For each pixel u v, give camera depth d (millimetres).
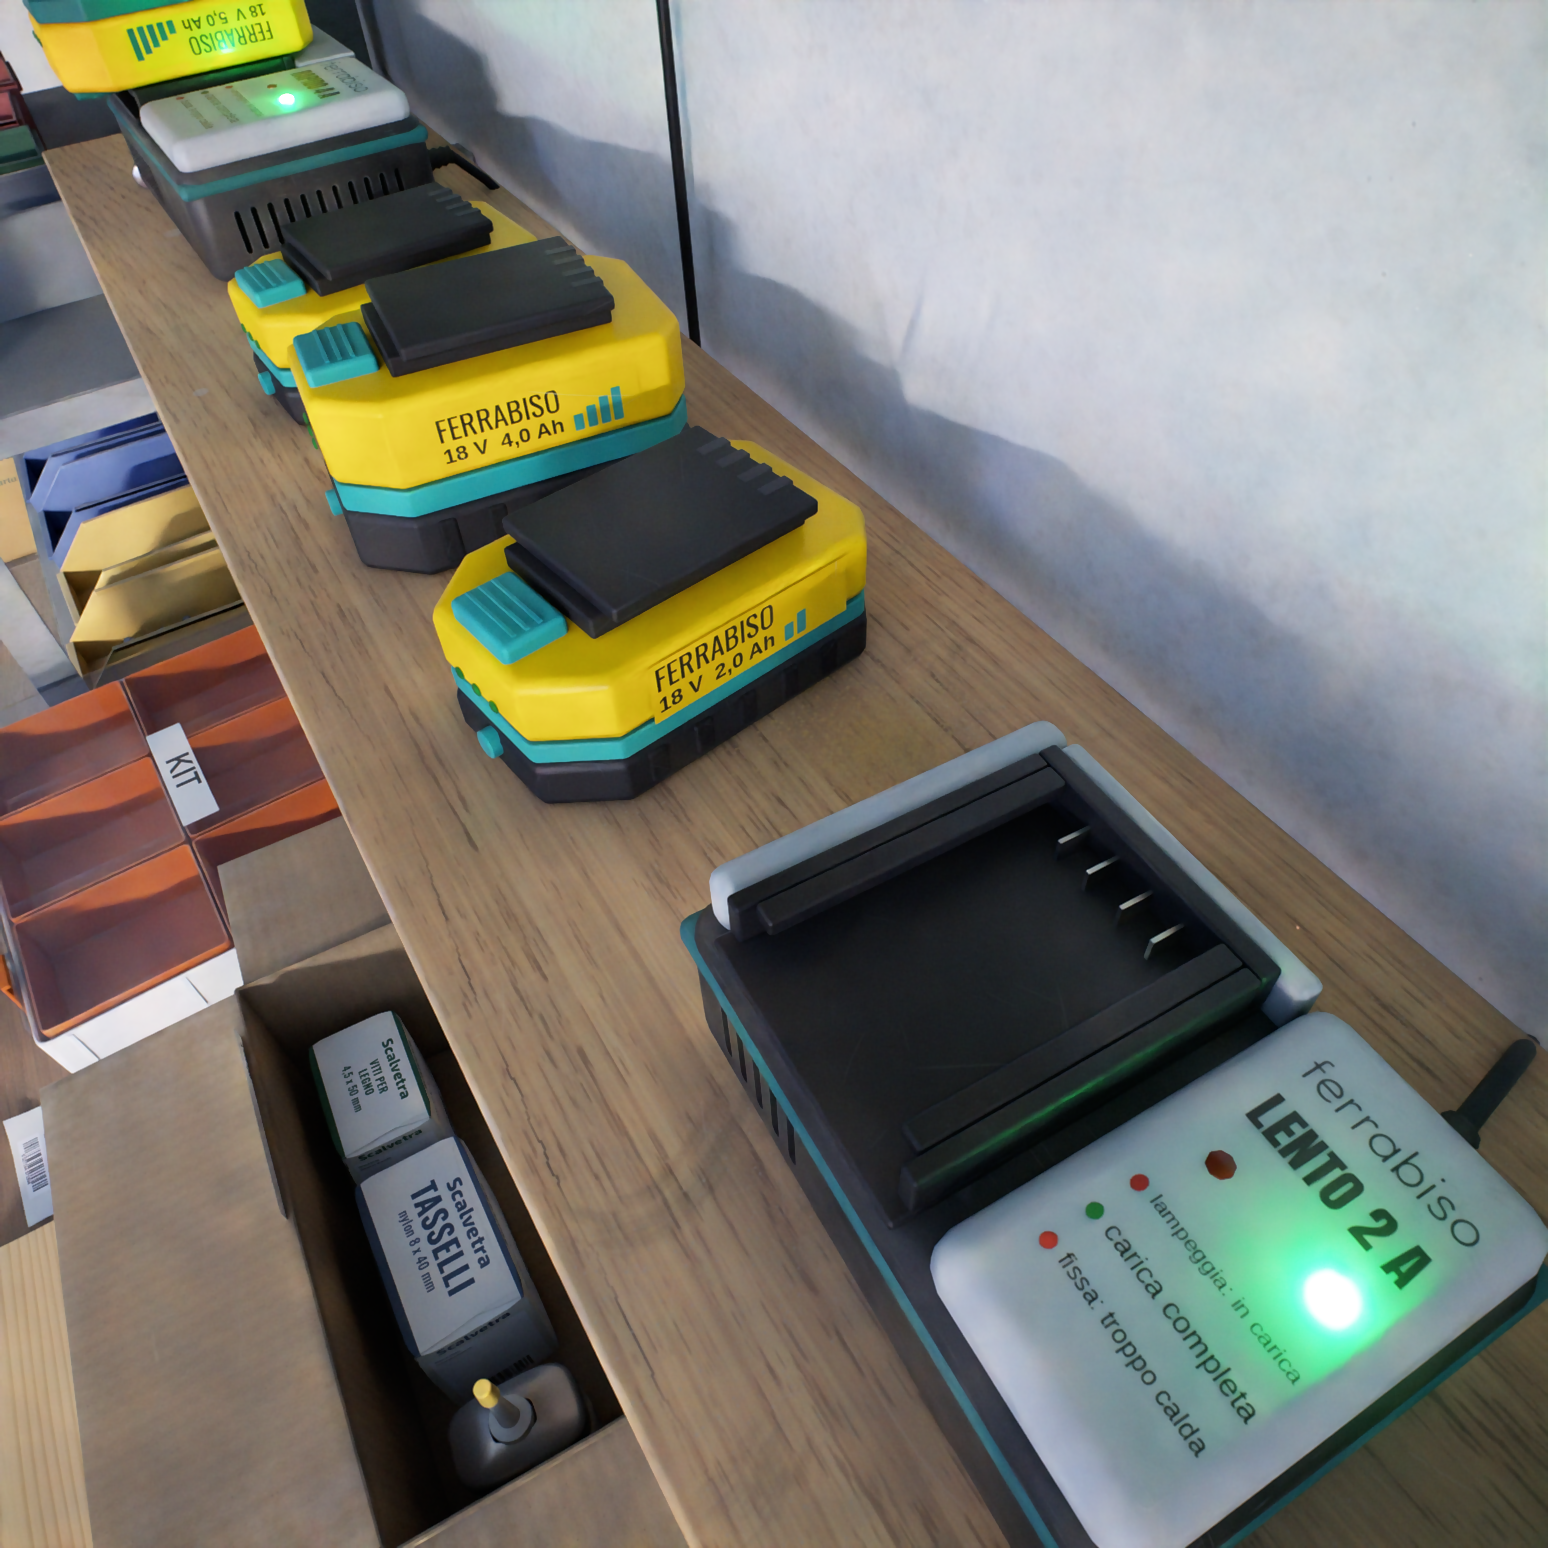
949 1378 178
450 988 277
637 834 308
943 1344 178
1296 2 230
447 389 345
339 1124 605
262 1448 460
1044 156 308
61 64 523
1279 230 256
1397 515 261
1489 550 245
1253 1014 210
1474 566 250
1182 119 266
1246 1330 164
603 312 359
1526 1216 174
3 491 2531
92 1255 520
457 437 355
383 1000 673
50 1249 645
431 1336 528
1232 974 201
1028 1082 188
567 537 301
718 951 222
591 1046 265
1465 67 208
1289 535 291
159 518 1183
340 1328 510
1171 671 352
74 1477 566
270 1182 534
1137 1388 159
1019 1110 185
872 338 418
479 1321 533
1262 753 332
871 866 219
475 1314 534
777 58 394
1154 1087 203
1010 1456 168
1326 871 292
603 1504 446
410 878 300
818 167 402
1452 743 274
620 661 285
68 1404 589
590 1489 449
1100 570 361
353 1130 603
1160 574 338
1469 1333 175
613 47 496
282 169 519
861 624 340
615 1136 250
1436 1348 166
